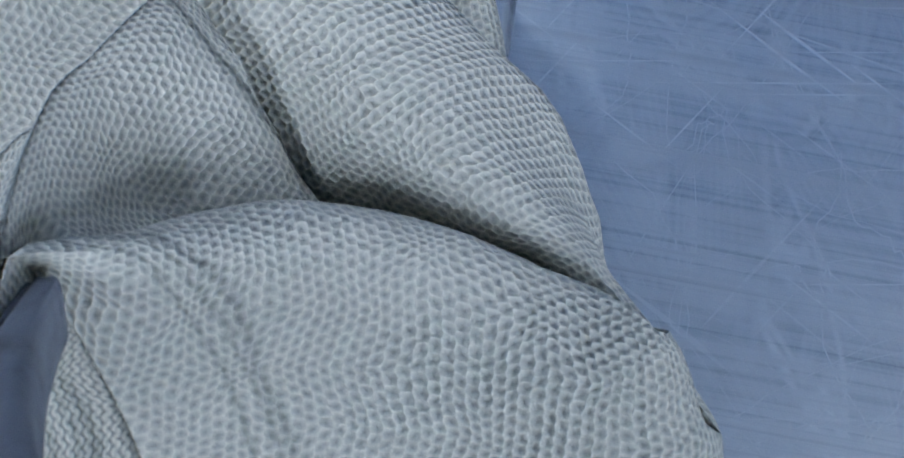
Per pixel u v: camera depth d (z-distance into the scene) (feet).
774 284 0.997
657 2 1.017
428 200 0.908
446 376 0.819
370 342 0.812
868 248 0.998
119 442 0.803
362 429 0.824
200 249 0.761
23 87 0.963
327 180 0.946
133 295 0.741
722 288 0.997
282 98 0.940
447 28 0.928
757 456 0.986
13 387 0.587
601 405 0.815
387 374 0.818
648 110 1.010
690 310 0.996
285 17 0.929
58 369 0.770
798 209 1.002
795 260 0.998
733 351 0.993
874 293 0.995
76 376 0.778
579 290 0.838
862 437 0.986
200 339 0.774
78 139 0.803
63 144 0.791
